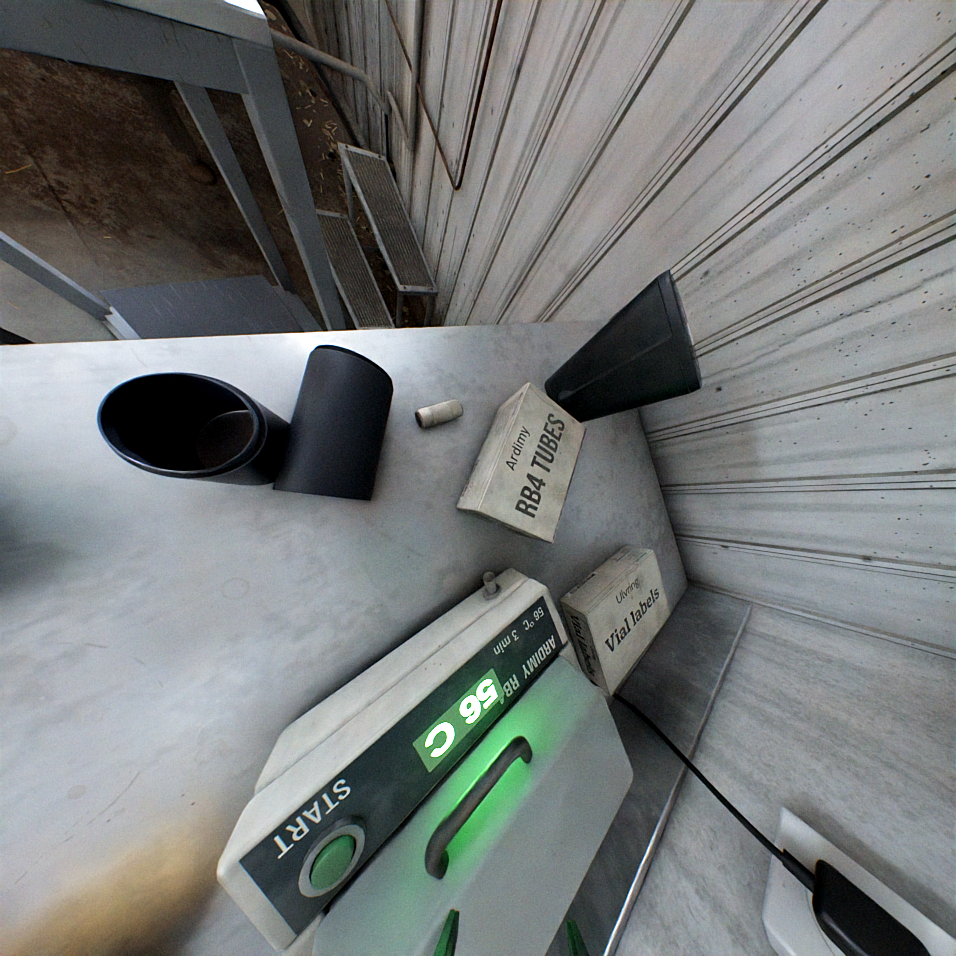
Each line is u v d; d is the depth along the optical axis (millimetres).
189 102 365
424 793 133
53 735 116
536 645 179
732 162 249
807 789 215
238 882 96
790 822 188
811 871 168
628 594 289
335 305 467
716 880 192
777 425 297
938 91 169
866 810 196
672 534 444
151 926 127
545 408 212
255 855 98
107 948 120
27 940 110
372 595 189
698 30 235
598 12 282
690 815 225
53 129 635
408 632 201
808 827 183
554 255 445
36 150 620
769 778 228
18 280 594
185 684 138
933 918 154
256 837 100
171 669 136
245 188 475
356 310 816
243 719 149
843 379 246
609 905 193
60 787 116
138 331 491
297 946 104
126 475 132
